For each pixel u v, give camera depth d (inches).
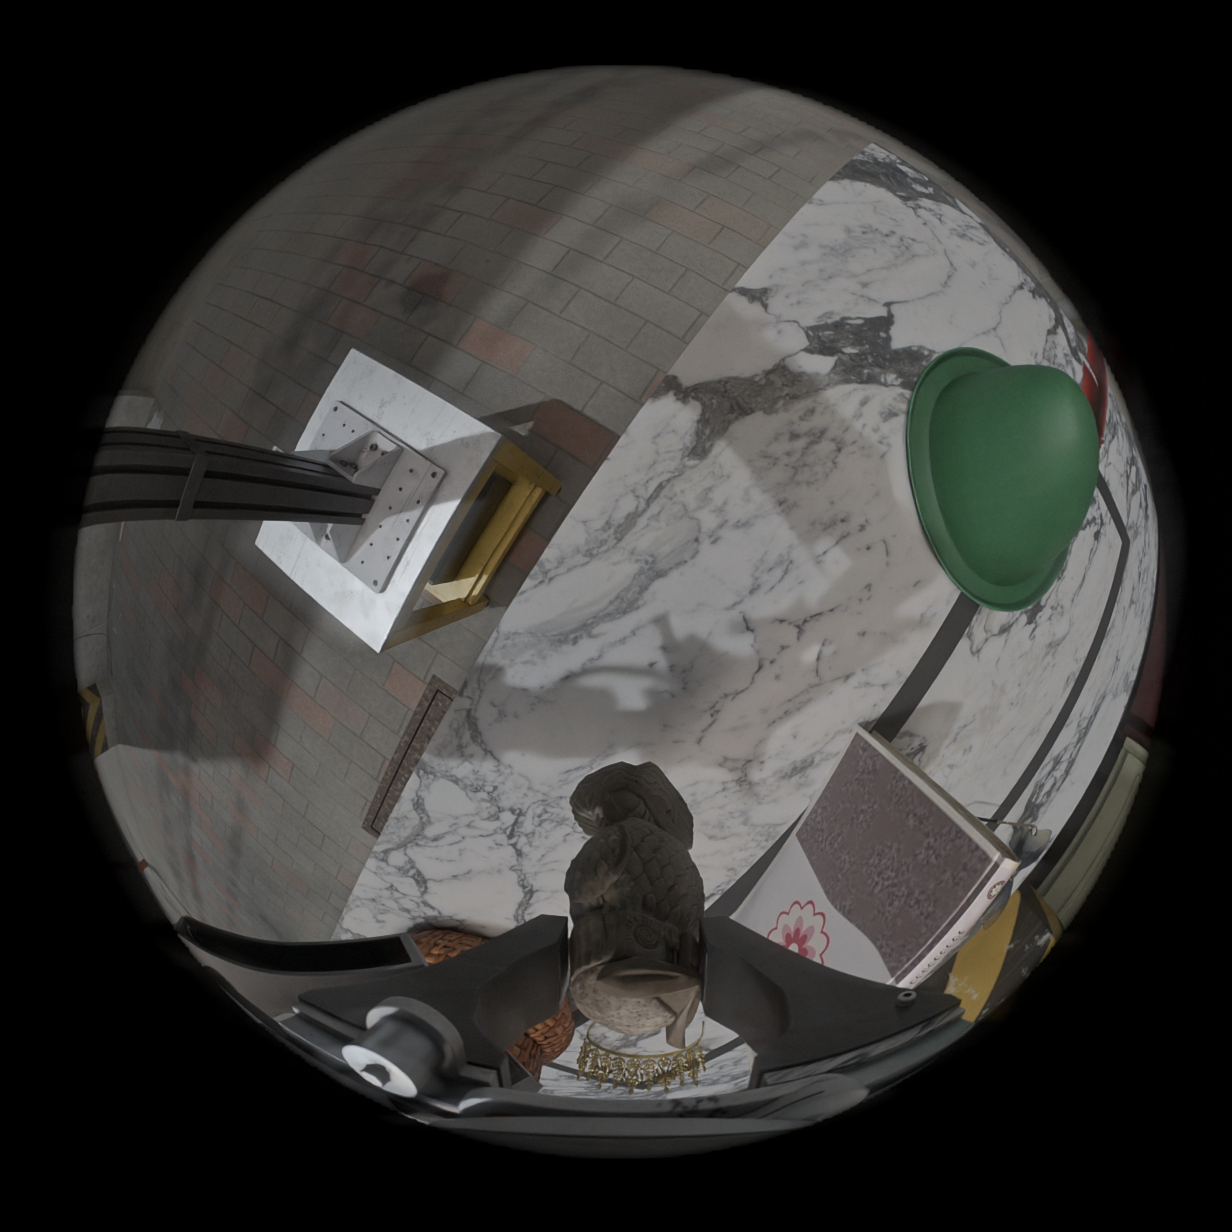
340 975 2.75
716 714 13.14
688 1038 15.95
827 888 10.32
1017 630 12.19
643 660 13.00
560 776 13.71
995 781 13.08
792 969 2.95
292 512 15.88
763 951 3.42
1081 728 12.55
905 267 10.48
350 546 21.59
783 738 13.16
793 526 12.20
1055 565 11.49
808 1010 2.22
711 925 4.23
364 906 15.43
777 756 13.26
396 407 20.92
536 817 14.01
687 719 13.21
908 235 10.15
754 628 12.70
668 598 12.70
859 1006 2.08
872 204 10.03
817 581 12.40
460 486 21.42
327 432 20.88
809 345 11.33
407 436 21.14
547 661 13.15
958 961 15.21
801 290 11.03
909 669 12.63
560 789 13.79
